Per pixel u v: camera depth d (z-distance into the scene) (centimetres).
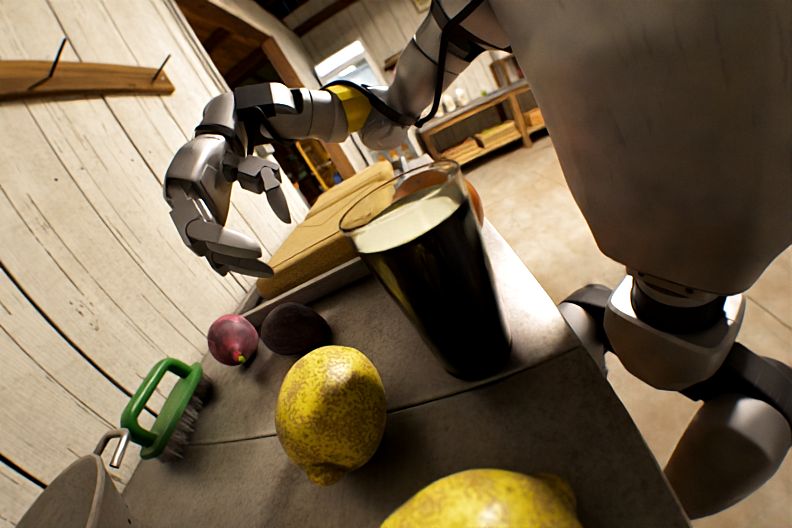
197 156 19.8
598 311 30.1
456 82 307.9
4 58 21.4
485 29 19.2
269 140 28.4
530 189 213.9
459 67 24.3
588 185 18.1
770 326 49.3
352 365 16.5
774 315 49.9
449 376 18.9
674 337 18.2
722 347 14.8
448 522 6.5
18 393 18.3
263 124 25.0
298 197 115.5
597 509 8.2
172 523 17.4
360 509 13.7
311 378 15.3
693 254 12.7
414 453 15.3
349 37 284.0
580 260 126.6
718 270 11.6
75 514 13.2
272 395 27.2
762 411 11.9
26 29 24.6
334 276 38.1
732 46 5.4
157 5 63.6
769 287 55.8
